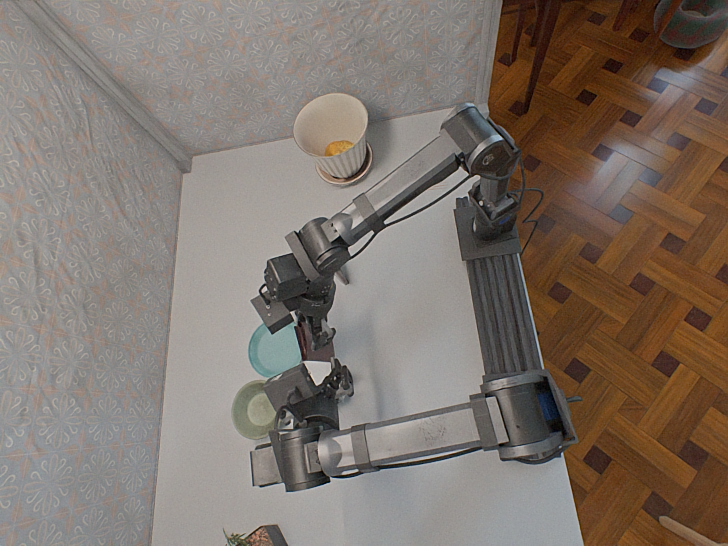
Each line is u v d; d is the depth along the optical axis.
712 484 1.404
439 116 1.132
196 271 1.107
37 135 0.758
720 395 1.484
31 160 0.739
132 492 0.869
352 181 1.079
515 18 2.205
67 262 0.786
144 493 0.903
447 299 0.962
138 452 0.901
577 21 2.127
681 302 1.607
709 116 1.834
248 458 0.924
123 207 0.957
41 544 0.666
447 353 0.922
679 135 1.830
